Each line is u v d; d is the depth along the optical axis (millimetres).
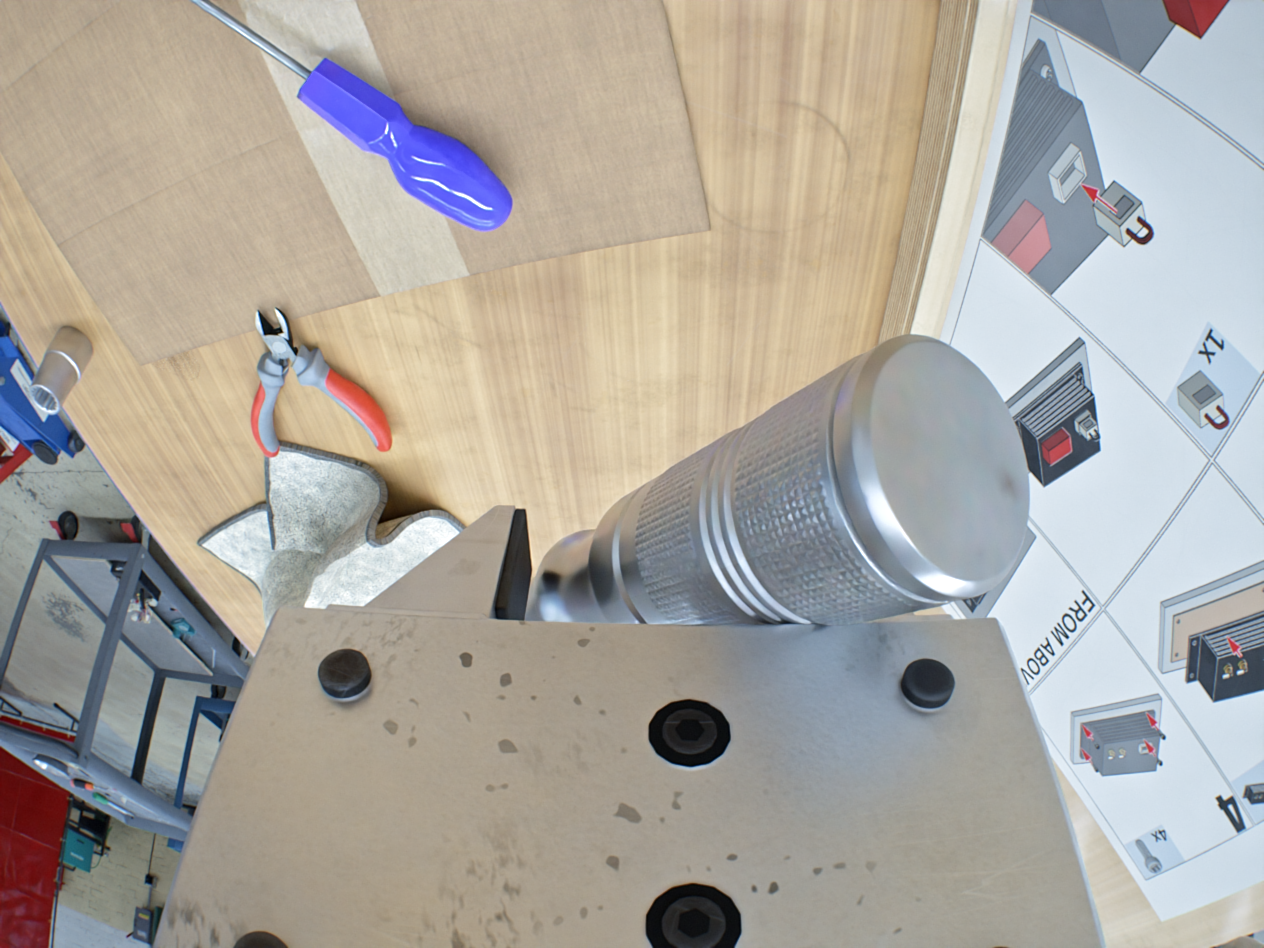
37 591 2602
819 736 75
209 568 574
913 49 265
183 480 483
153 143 283
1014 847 63
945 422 73
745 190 323
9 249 319
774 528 79
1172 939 284
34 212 304
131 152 284
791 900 61
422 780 70
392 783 70
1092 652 312
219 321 370
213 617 2619
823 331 384
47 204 297
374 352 396
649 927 59
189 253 334
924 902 59
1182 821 270
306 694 78
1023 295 284
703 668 83
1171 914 284
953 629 87
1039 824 64
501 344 393
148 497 500
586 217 331
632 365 405
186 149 288
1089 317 255
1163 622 263
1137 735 293
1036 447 309
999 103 250
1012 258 281
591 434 446
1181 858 273
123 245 325
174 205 311
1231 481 213
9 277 334
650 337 390
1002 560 72
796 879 62
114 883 5212
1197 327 208
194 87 265
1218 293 194
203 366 400
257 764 70
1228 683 233
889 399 70
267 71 265
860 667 83
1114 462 268
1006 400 317
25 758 1758
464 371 408
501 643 85
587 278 362
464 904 60
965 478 73
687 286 365
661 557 100
